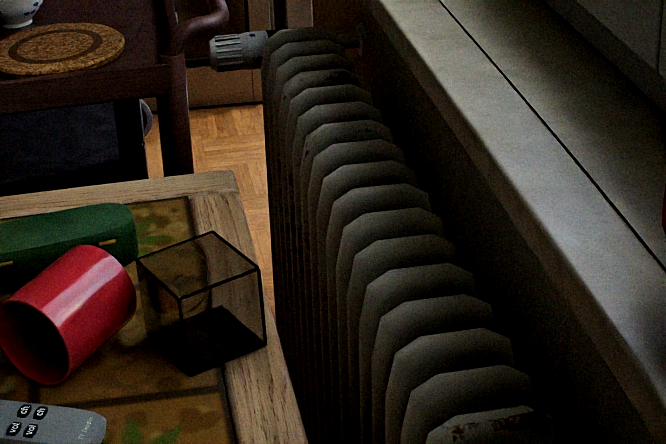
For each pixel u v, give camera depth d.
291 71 1.421
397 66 1.430
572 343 0.931
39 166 2.394
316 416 1.422
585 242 0.770
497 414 0.826
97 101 1.393
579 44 1.084
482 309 0.960
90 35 1.518
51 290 0.946
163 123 1.843
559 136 0.911
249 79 3.077
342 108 1.295
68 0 1.691
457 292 1.002
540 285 0.995
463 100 0.975
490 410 0.832
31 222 1.120
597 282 0.728
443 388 0.861
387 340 0.954
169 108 1.418
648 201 0.817
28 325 0.999
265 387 0.961
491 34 1.109
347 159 1.206
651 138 0.905
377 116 1.306
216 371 0.983
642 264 0.744
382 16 1.197
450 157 1.238
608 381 0.861
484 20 1.144
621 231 0.782
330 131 1.249
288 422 0.921
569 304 0.752
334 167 1.207
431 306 0.951
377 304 0.994
